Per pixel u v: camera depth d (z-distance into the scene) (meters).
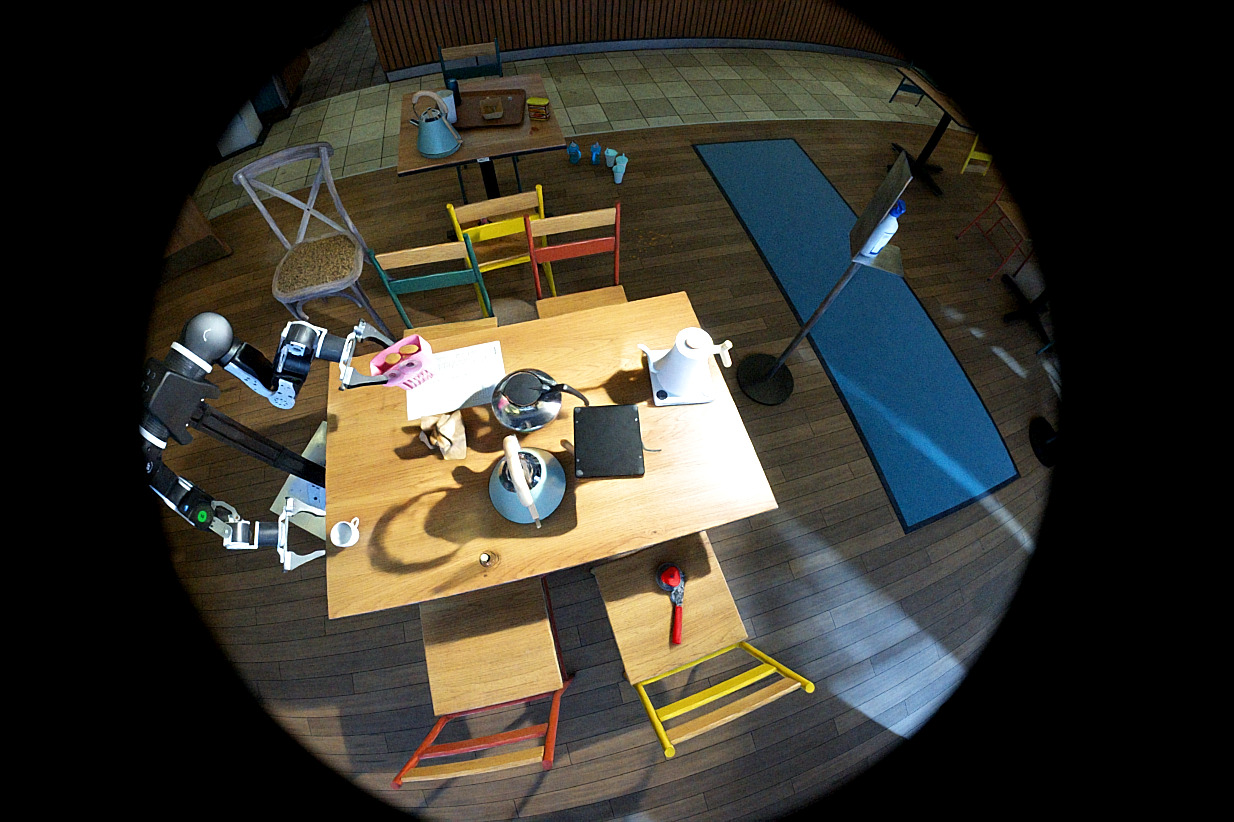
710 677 1.492
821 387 2.074
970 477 1.859
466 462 1.090
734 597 1.627
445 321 2.197
